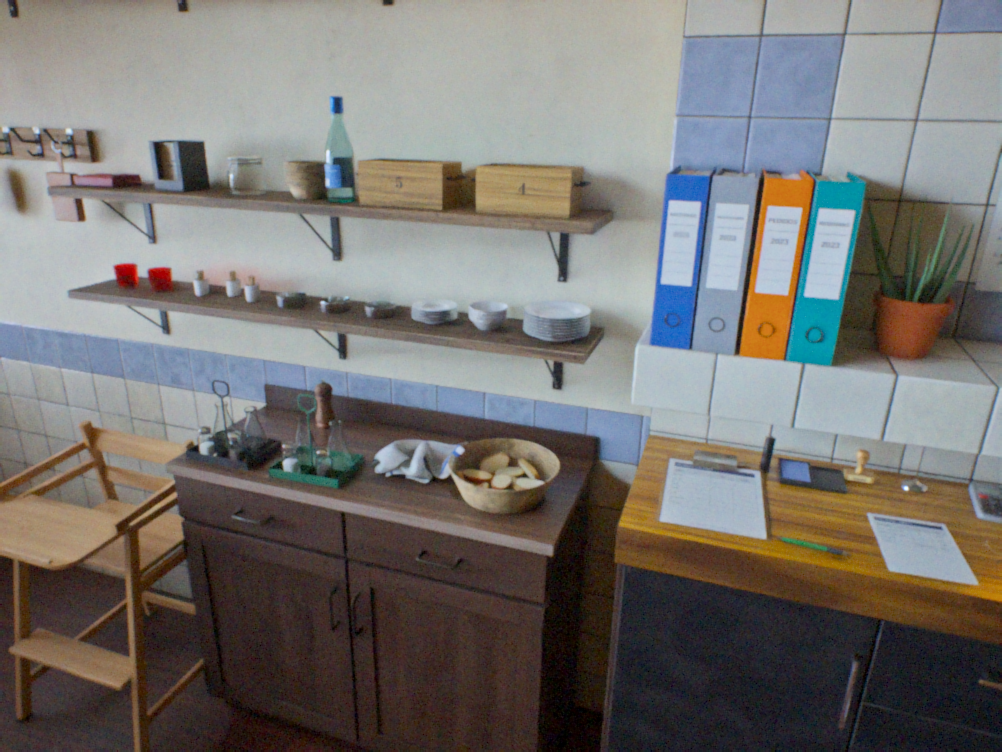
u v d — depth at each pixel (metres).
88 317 2.424
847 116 1.364
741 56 1.391
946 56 1.283
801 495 1.581
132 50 2.021
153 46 1.994
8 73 2.197
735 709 1.525
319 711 2.023
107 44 2.043
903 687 1.379
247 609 1.983
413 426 2.102
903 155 1.355
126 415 2.519
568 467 1.900
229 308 1.931
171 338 2.329
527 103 1.703
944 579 1.299
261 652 2.023
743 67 1.396
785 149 1.418
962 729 1.367
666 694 1.572
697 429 1.827
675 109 1.599
